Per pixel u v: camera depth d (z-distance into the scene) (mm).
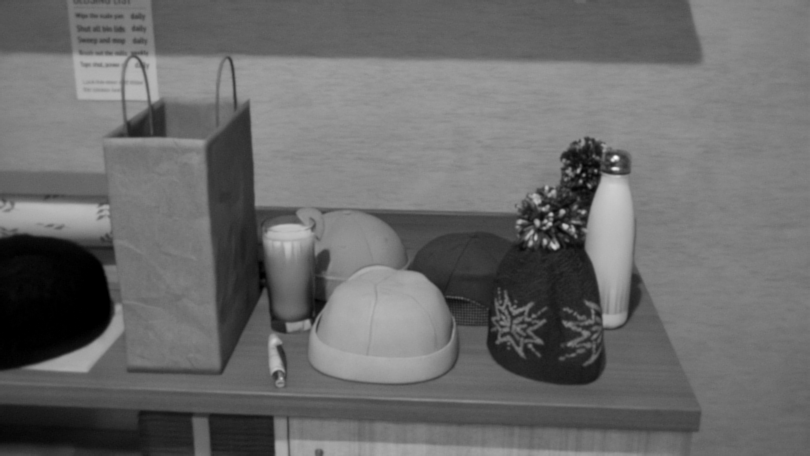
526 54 1554
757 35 1519
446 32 1551
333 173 1646
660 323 1375
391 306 1201
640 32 1530
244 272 1342
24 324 1216
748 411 1749
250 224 1372
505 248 1403
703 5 1509
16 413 1835
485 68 1567
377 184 1648
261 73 1595
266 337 1324
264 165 1650
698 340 1707
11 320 1211
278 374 1189
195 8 1565
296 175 1652
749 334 1697
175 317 1201
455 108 1593
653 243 1650
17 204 1469
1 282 1223
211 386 1188
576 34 1538
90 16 1579
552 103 1579
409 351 1194
